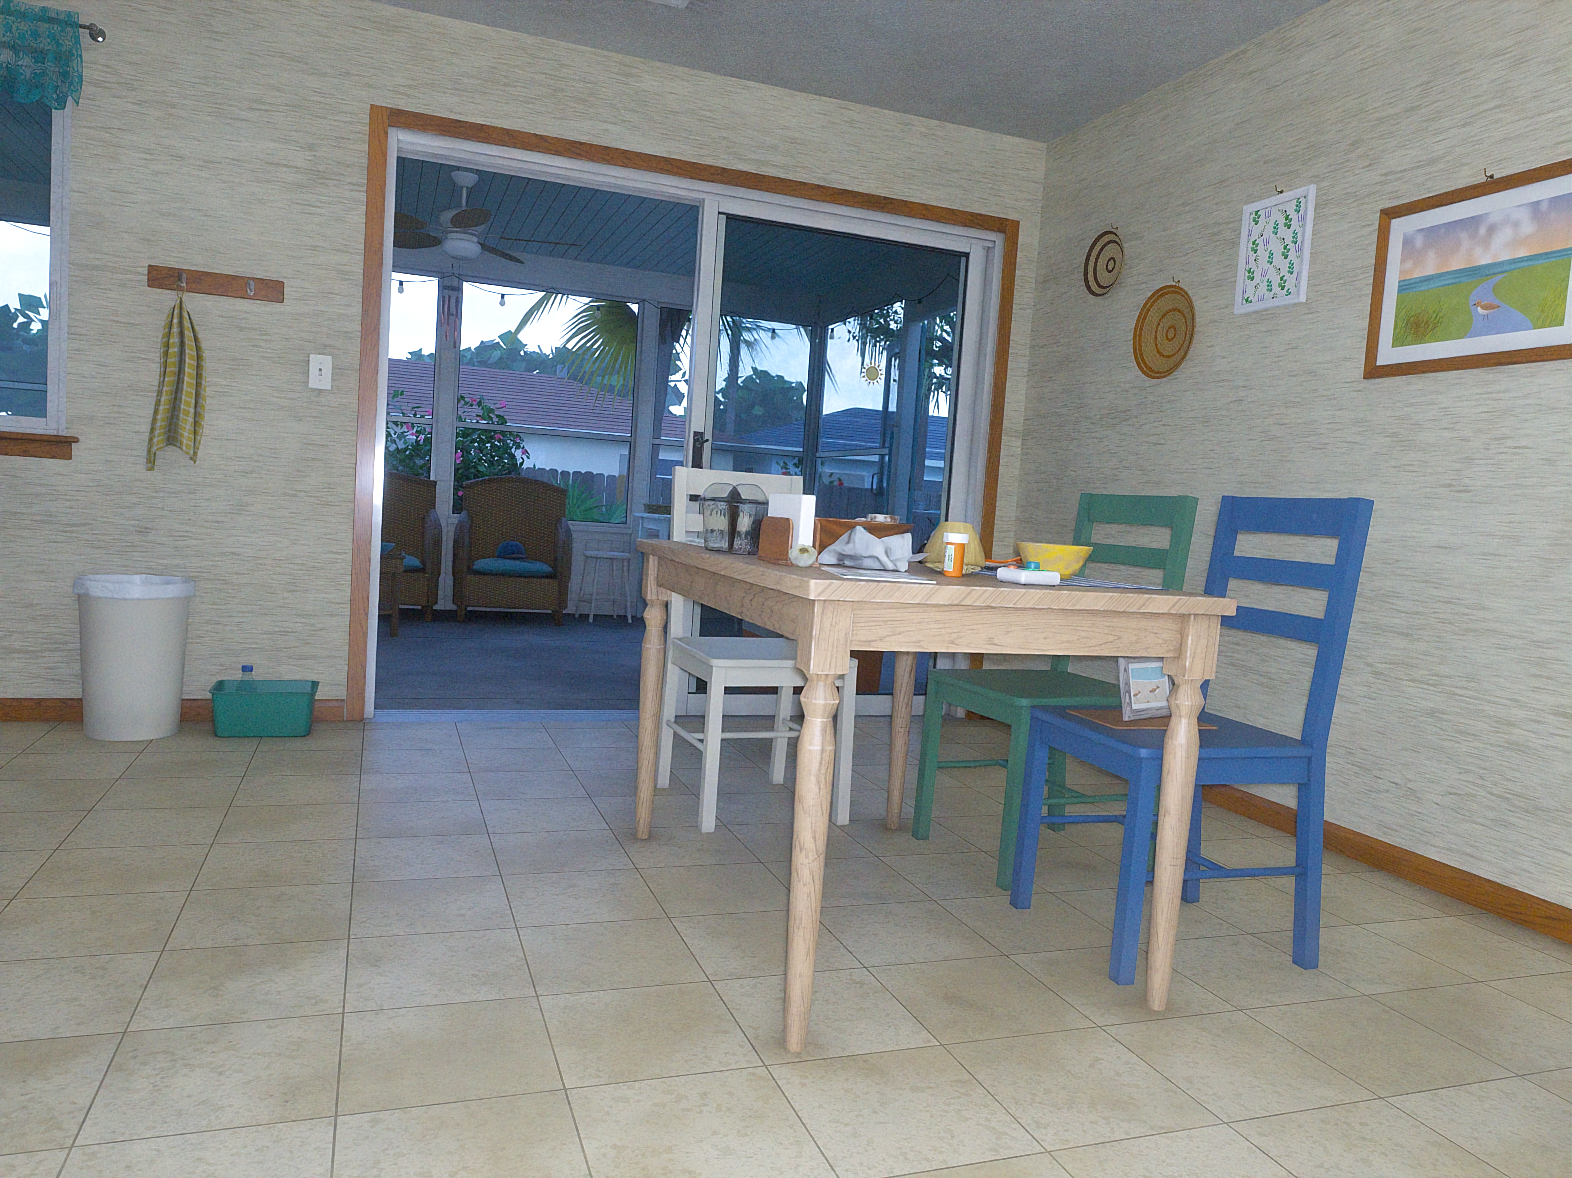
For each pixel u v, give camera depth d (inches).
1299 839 87.28
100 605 130.46
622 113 157.82
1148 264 155.98
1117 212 163.12
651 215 244.90
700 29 146.88
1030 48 145.66
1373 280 119.23
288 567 148.52
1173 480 149.31
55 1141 54.40
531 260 294.09
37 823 101.14
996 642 70.84
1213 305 143.37
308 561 149.30
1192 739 76.12
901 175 173.34
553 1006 72.30
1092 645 73.39
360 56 145.59
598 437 306.26
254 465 145.93
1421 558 113.34
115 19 135.91
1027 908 96.76
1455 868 108.27
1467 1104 67.78
